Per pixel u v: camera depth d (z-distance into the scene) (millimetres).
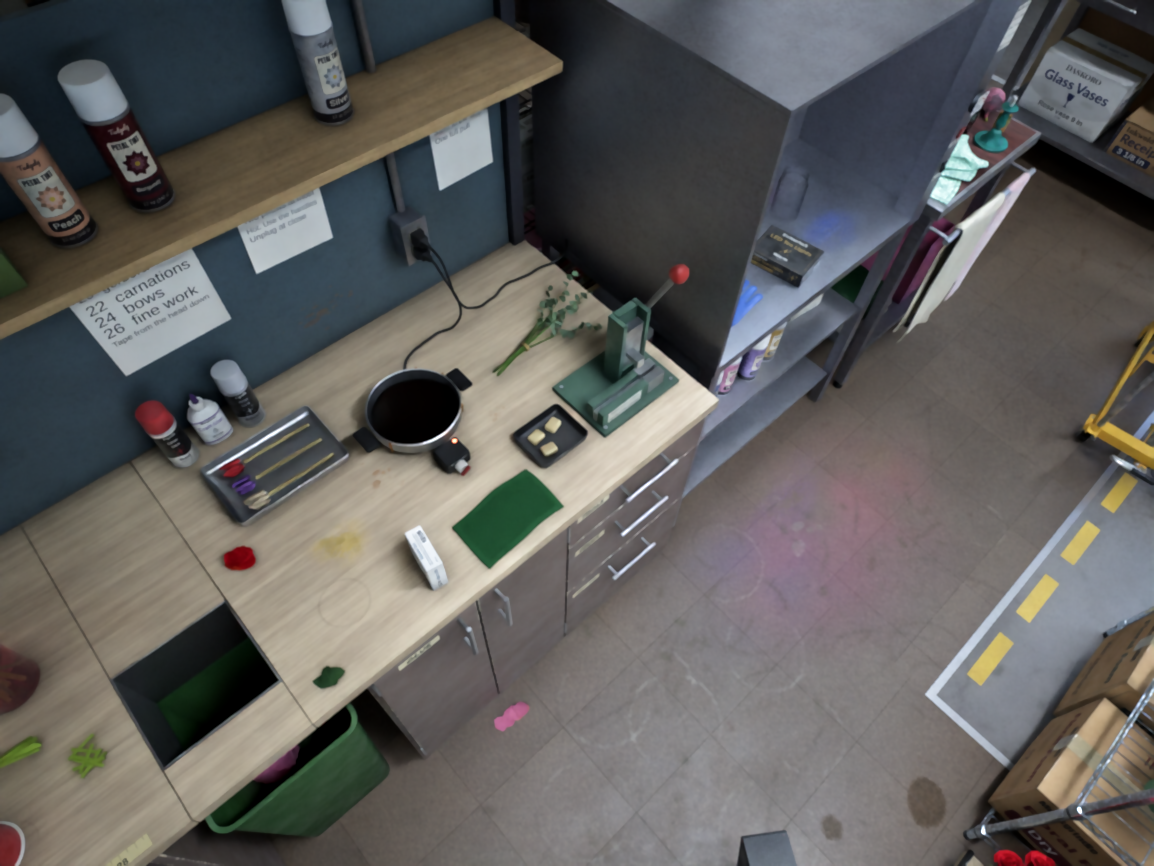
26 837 1164
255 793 1820
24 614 1354
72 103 965
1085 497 2670
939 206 2121
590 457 1590
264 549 1443
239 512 1479
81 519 1460
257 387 1650
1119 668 1959
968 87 1767
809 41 1311
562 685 2231
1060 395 2922
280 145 1204
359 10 1232
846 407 2844
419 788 2062
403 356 1716
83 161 1109
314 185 1176
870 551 2518
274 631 1358
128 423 1471
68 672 1302
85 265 1043
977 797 2112
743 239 1442
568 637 2312
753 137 1283
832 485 2652
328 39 1132
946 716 2231
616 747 2143
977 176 2200
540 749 2131
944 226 2691
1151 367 3023
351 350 1719
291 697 1296
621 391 1639
